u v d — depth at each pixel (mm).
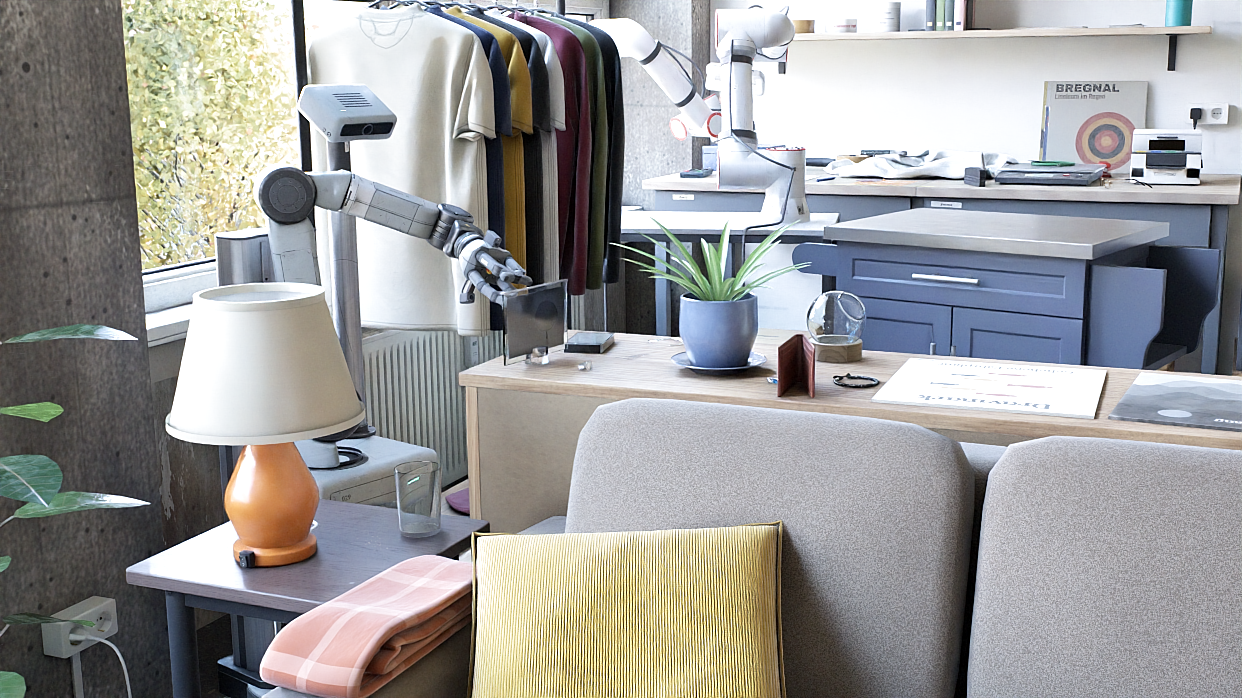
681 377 2282
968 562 1804
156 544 2753
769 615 1711
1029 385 2179
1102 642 1654
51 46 2430
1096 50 4835
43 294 2450
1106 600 1659
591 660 1652
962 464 1785
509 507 2346
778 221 4129
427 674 1716
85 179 2521
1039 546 1705
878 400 2099
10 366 2394
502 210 3138
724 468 1867
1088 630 1663
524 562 1752
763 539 1777
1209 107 4684
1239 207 4747
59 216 2471
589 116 3441
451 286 3148
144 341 2685
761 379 2261
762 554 1759
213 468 3315
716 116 4484
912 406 2074
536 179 3296
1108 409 2043
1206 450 1675
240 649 2704
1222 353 4852
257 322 1981
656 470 1901
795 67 5259
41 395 2461
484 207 3066
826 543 1794
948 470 1774
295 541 2108
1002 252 2953
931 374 2263
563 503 2303
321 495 2474
